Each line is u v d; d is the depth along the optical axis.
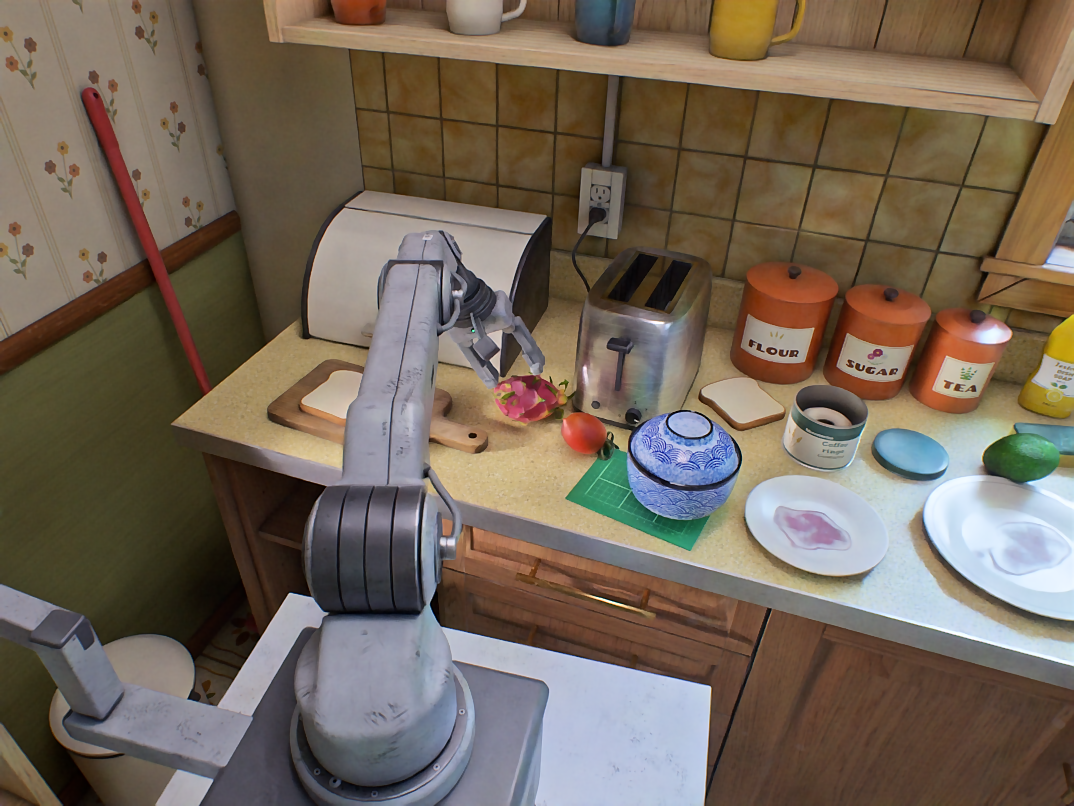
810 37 1.081
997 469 1.039
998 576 0.904
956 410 1.179
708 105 1.195
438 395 1.164
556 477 1.043
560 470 1.056
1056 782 0.977
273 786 0.485
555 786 0.704
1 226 1.138
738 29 0.945
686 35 1.105
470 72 1.294
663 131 1.241
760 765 1.174
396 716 0.429
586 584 1.076
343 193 1.522
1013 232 1.135
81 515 1.410
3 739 0.970
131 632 1.609
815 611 0.894
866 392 1.201
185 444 1.135
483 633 1.223
